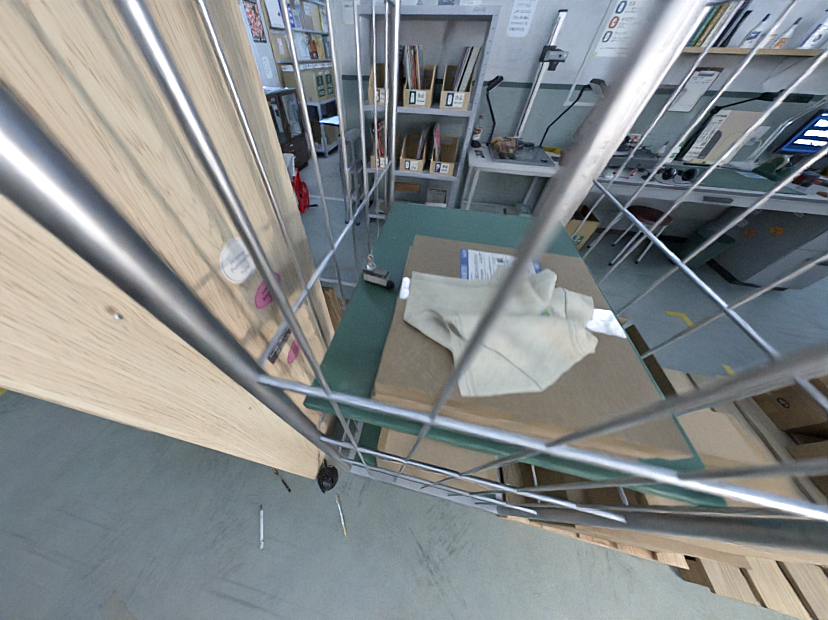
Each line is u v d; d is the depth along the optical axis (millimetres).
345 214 2413
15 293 176
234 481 1001
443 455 671
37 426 1130
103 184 213
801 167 266
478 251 459
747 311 1735
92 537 880
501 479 1010
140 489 977
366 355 391
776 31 1400
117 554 851
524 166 1691
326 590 804
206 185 308
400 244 617
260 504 952
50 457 1046
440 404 170
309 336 695
